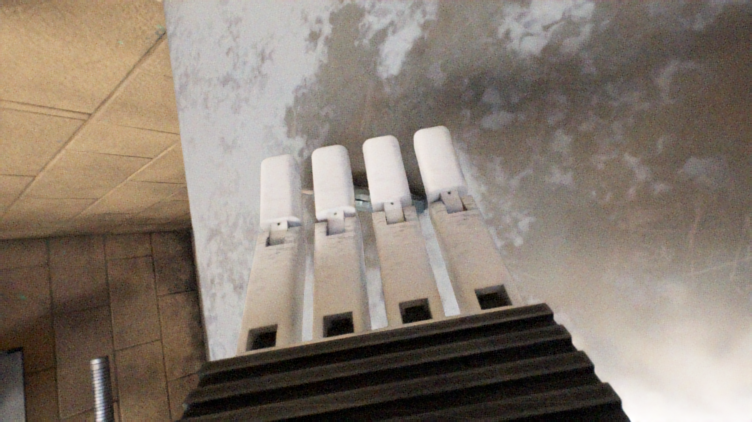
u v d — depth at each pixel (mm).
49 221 1416
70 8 513
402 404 64
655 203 193
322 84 332
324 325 101
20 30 531
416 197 263
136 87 718
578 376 63
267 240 129
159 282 1924
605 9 207
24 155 884
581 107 214
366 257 302
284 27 363
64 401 1530
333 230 130
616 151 204
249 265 390
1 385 1251
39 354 1510
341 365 73
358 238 124
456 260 109
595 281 209
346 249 119
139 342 1786
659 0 193
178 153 1058
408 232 120
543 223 225
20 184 1038
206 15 444
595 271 209
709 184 181
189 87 465
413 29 279
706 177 182
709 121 182
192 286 2046
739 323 175
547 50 224
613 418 56
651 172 195
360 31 308
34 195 1136
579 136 214
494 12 243
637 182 198
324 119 330
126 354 1734
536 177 227
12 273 1512
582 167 213
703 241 182
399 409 63
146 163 1086
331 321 104
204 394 72
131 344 1759
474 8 251
